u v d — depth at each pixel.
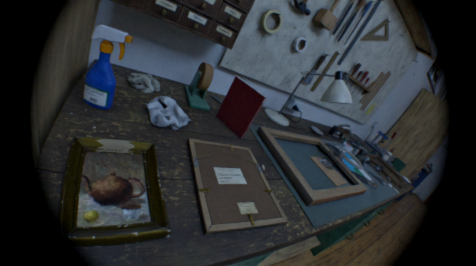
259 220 0.423
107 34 0.401
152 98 0.661
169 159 0.468
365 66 1.341
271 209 0.472
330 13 0.881
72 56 0.468
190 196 0.408
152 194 0.353
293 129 1.115
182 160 0.486
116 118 0.490
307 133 1.181
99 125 0.440
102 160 0.361
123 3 0.513
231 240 0.365
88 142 0.364
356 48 1.190
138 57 0.778
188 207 0.383
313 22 0.954
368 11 1.037
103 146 0.381
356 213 0.667
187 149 0.531
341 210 0.631
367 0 0.985
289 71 1.097
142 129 0.508
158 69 0.843
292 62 1.064
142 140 0.475
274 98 1.232
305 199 0.570
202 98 0.817
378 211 1.360
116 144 0.399
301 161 0.804
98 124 0.440
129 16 0.671
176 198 0.387
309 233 0.477
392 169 1.455
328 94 0.880
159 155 0.462
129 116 0.524
